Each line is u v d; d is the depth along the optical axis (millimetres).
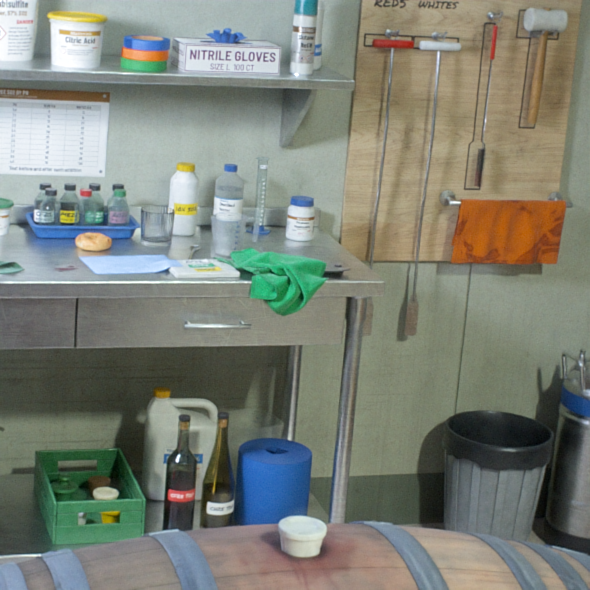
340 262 3839
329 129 4237
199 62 3849
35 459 4092
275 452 4006
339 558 2078
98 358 4242
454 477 4393
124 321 3649
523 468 4308
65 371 4227
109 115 4066
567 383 4453
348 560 2076
